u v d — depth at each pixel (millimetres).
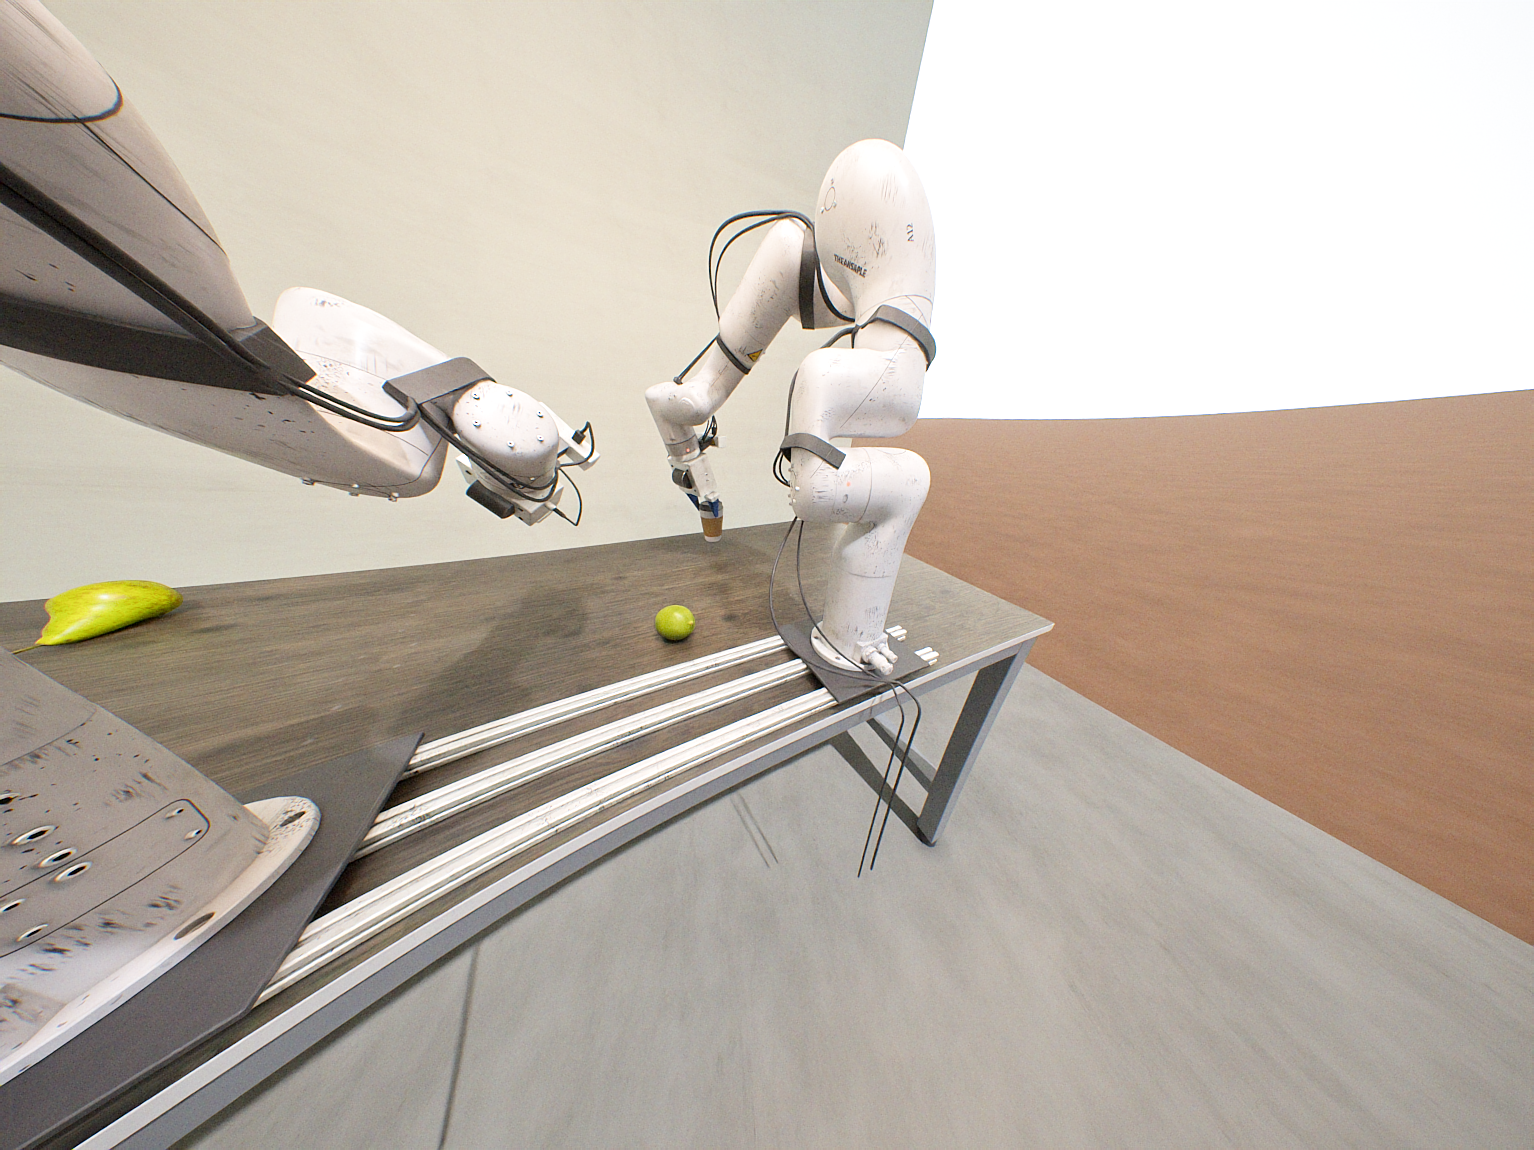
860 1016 794
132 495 698
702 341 903
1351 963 1010
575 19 670
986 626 658
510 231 707
